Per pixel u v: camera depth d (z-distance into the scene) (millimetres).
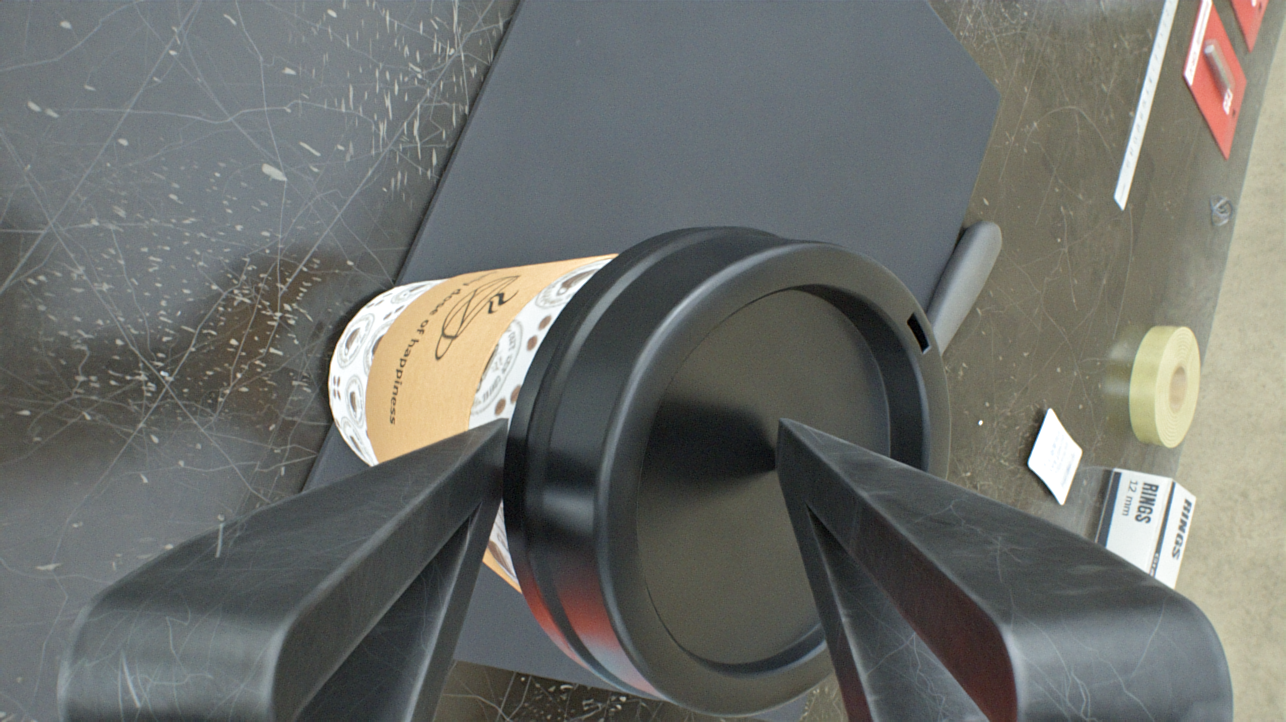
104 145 209
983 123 440
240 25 226
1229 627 606
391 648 111
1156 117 586
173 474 226
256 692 69
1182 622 70
